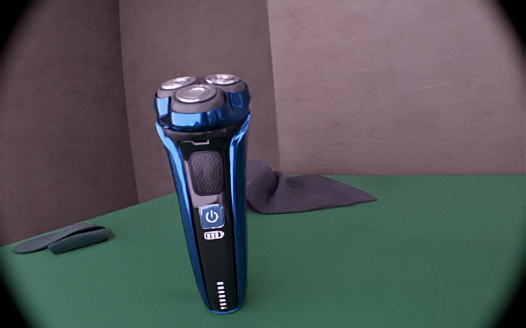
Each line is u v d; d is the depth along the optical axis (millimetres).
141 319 164
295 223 331
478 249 210
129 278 220
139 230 349
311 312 162
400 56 602
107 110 2693
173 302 183
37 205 2057
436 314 143
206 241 155
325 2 666
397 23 592
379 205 373
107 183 2688
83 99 2452
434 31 555
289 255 246
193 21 2260
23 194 1954
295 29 719
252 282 205
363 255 231
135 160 2950
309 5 688
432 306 151
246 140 159
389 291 174
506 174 471
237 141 150
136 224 376
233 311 167
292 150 778
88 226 332
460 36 530
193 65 2329
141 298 189
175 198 533
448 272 184
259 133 2097
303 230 305
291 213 373
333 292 182
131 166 2960
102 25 2594
